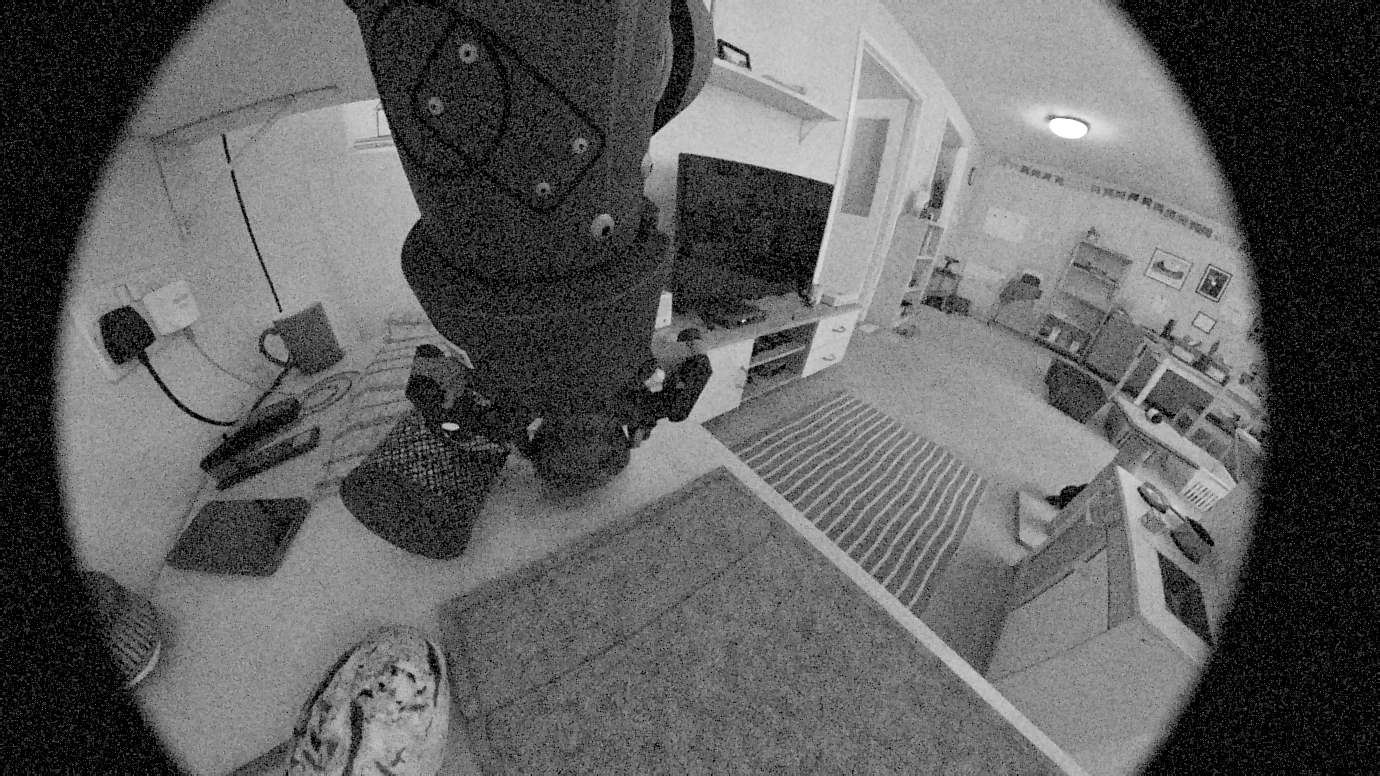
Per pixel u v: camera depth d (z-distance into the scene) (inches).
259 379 12.66
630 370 3.93
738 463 10.08
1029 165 95.23
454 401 5.39
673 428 11.45
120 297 3.76
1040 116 55.01
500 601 6.09
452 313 2.30
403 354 13.08
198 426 7.62
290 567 5.75
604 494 8.92
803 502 42.37
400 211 27.66
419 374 4.46
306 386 13.04
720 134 42.95
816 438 53.79
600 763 3.83
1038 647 15.98
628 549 7.38
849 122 54.05
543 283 2.54
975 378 77.30
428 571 6.55
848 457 49.83
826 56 42.45
